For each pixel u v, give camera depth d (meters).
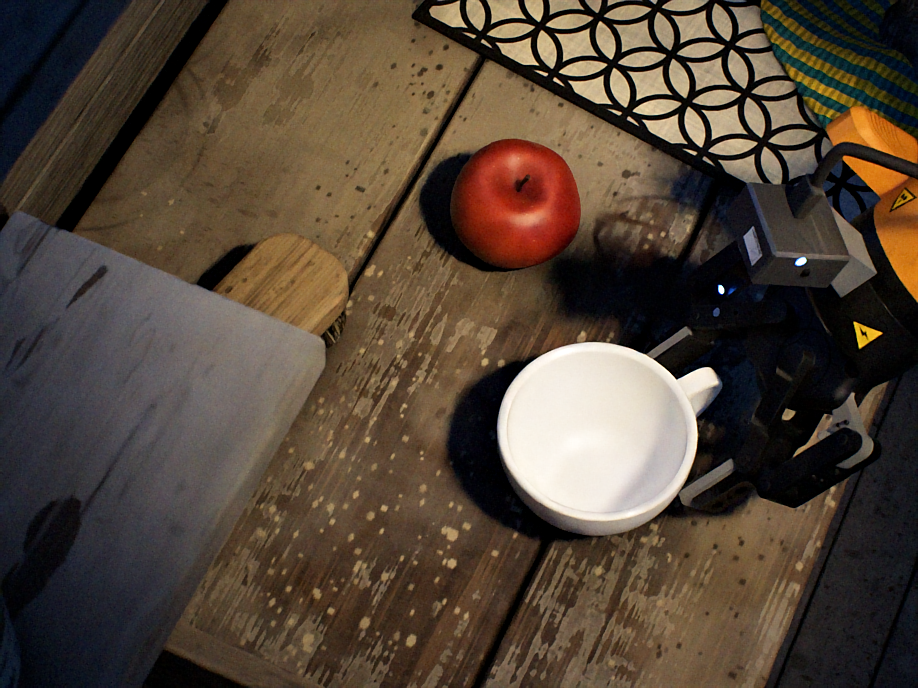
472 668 1.010
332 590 1.031
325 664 1.010
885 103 1.180
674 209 1.153
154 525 0.686
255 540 1.045
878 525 2.021
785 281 0.892
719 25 1.219
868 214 0.941
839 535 2.015
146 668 0.671
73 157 1.186
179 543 0.683
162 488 0.693
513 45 1.210
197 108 1.189
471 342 1.107
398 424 1.081
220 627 1.020
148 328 0.726
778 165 1.165
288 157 1.171
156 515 0.688
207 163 1.169
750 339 0.997
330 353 1.103
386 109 1.189
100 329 0.726
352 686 1.004
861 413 1.085
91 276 0.738
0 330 0.726
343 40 1.216
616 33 1.215
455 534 1.047
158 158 1.170
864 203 1.152
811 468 0.950
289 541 1.045
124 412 0.709
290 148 1.174
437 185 1.161
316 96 1.194
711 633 1.020
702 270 1.029
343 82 1.199
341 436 1.077
